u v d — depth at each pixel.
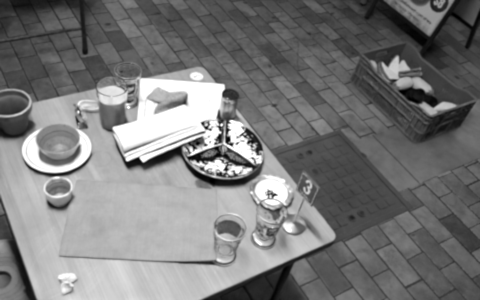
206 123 1.543
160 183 1.408
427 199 2.576
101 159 1.434
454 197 2.614
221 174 1.423
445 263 2.319
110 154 1.452
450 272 2.289
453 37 3.732
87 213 1.290
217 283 1.227
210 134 1.536
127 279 1.198
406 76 3.036
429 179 2.680
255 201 1.418
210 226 1.326
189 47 3.143
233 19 3.433
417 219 2.477
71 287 1.146
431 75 3.076
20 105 1.448
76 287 1.164
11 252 1.526
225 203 1.396
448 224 2.484
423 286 2.218
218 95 1.700
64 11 3.192
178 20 3.321
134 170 1.425
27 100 1.427
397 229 2.412
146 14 3.315
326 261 2.228
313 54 3.302
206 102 1.667
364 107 3.004
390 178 2.634
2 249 1.528
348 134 2.820
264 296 2.063
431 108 2.948
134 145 1.398
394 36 3.608
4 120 1.362
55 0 3.259
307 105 2.936
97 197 1.328
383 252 2.308
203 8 3.469
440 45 3.625
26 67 2.780
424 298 2.177
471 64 3.516
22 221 1.259
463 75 3.406
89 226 1.273
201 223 1.327
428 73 3.091
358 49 3.419
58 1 3.256
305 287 2.122
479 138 2.973
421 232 2.421
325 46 3.383
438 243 2.396
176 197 1.374
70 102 1.569
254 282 2.100
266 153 1.552
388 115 2.961
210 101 1.673
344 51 3.380
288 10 3.625
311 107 2.930
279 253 1.313
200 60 3.066
